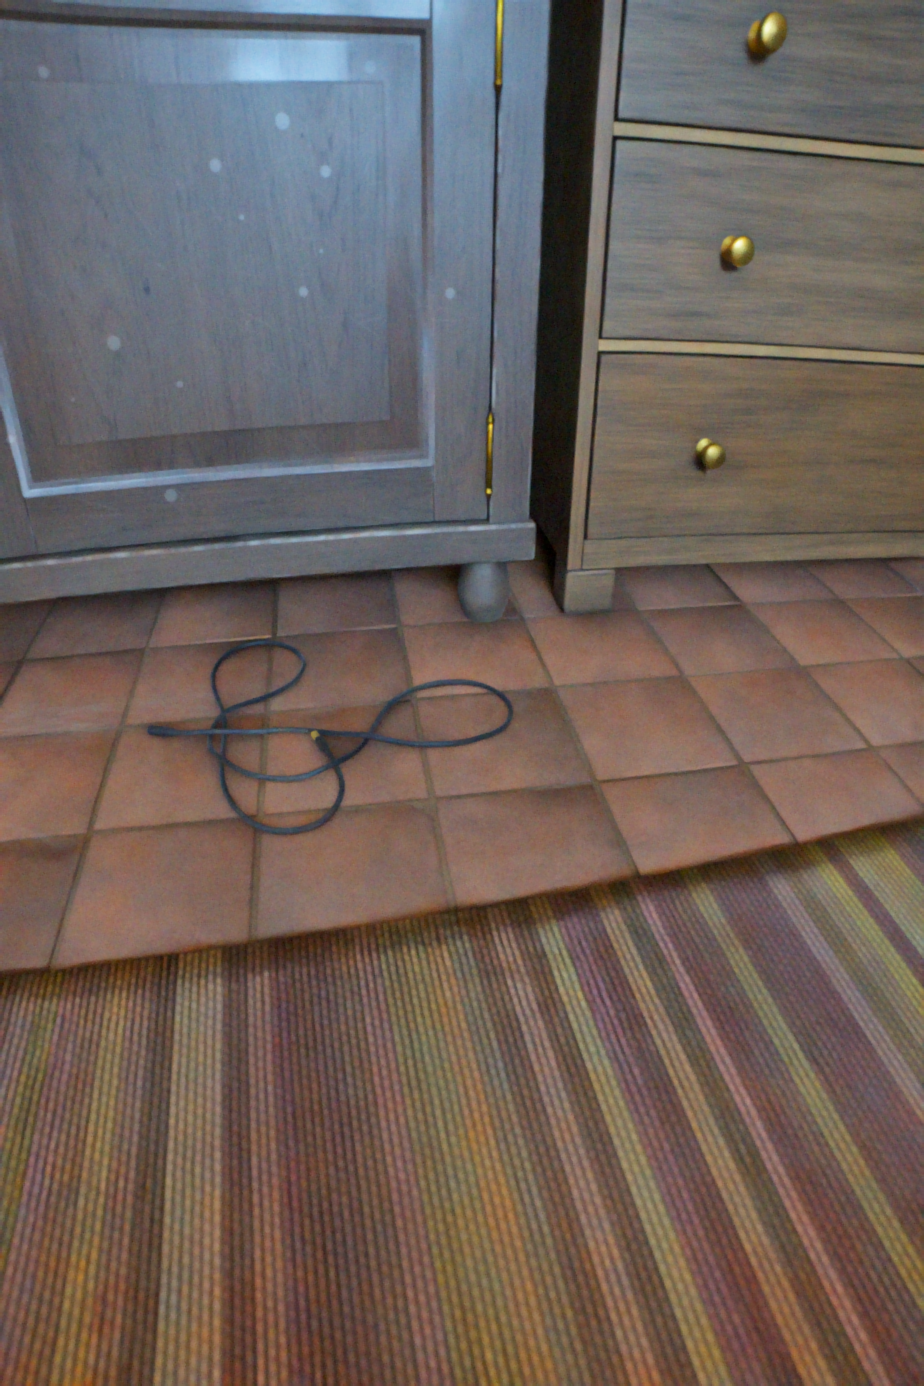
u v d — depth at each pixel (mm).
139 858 677
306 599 1077
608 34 709
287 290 766
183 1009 548
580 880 671
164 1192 442
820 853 689
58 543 851
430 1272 414
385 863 683
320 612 1047
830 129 782
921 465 1021
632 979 581
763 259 845
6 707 859
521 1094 505
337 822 723
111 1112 481
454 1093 505
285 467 863
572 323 896
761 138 781
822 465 996
